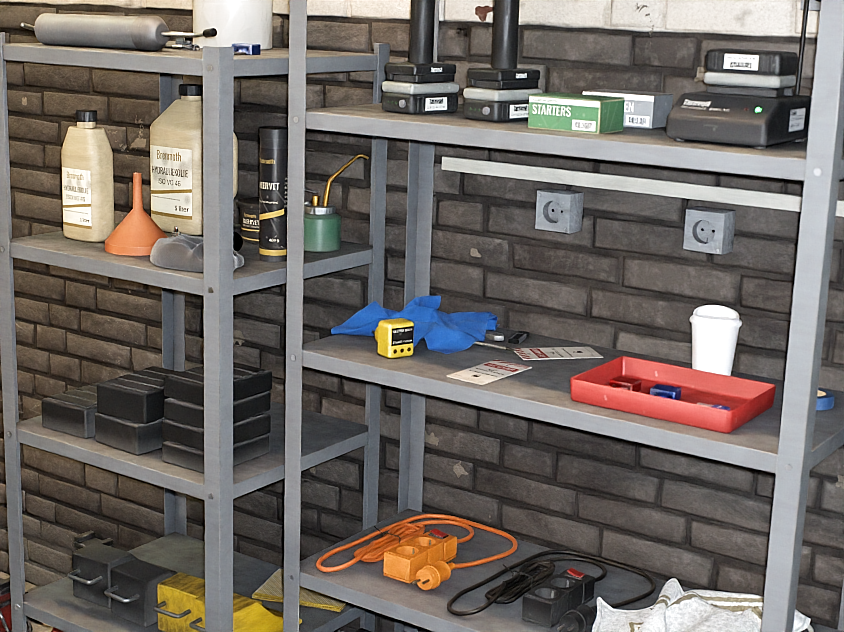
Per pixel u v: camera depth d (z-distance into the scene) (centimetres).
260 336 289.5
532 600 223.1
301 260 228.0
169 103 286.7
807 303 179.8
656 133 205.0
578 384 206.4
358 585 236.1
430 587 233.7
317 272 246.9
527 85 217.5
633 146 190.6
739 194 222.6
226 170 222.4
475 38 247.1
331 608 270.8
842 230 215.1
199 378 242.3
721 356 215.6
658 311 235.6
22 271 330.6
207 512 236.0
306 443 259.3
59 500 337.1
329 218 253.8
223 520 235.5
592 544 251.2
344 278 274.1
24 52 243.2
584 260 242.2
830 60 172.7
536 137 199.1
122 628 261.3
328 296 276.9
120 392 249.3
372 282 260.9
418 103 222.9
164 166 266.4
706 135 190.7
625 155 191.6
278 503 294.9
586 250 242.0
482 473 262.7
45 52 240.1
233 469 244.0
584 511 251.0
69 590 276.9
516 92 215.8
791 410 183.6
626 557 247.6
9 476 265.8
